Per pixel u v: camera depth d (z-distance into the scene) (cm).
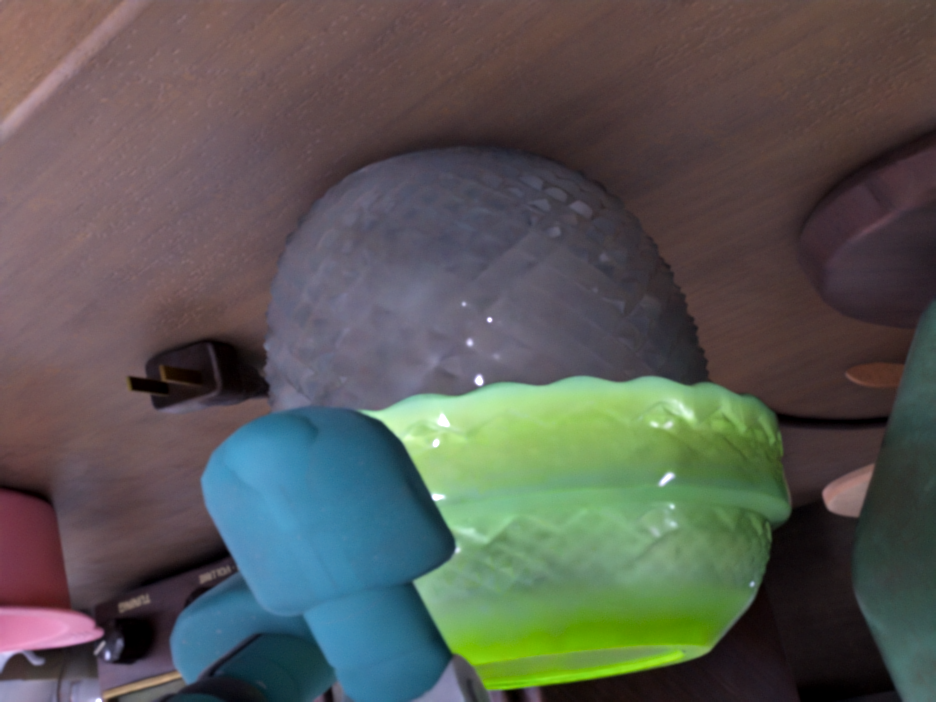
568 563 26.8
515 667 30.2
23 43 30.3
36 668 88.3
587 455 26.9
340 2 27.4
